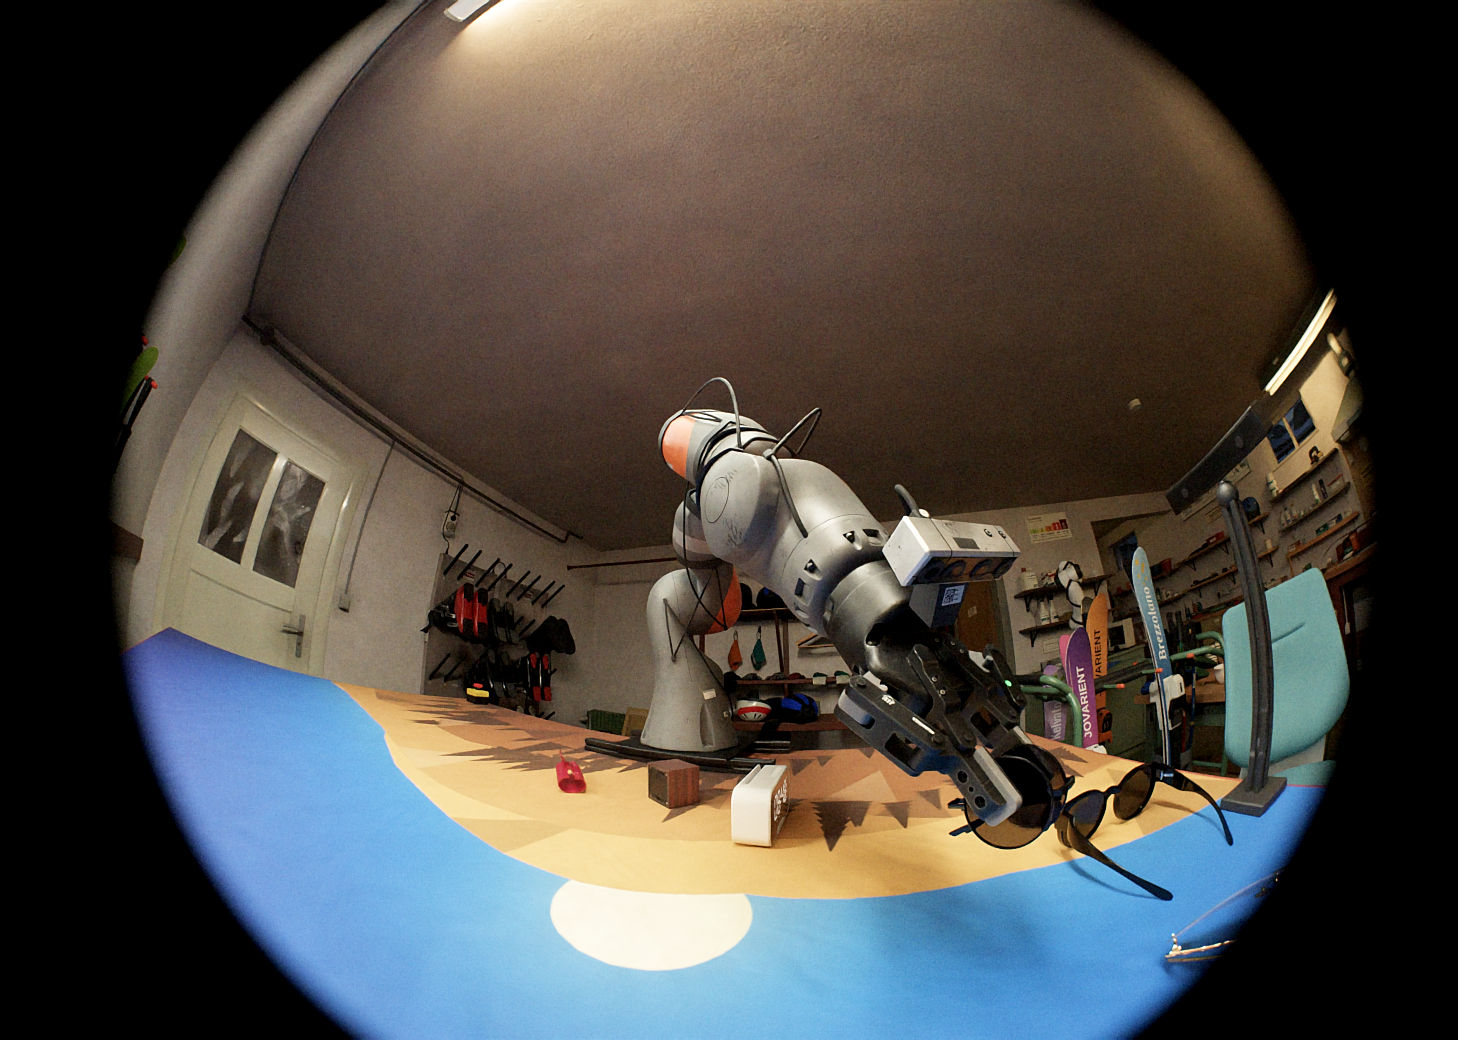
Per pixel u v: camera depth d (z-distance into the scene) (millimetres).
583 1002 65
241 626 450
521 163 542
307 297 533
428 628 1569
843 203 771
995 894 139
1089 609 770
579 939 124
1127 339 909
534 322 1139
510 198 641
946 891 168
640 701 3016
